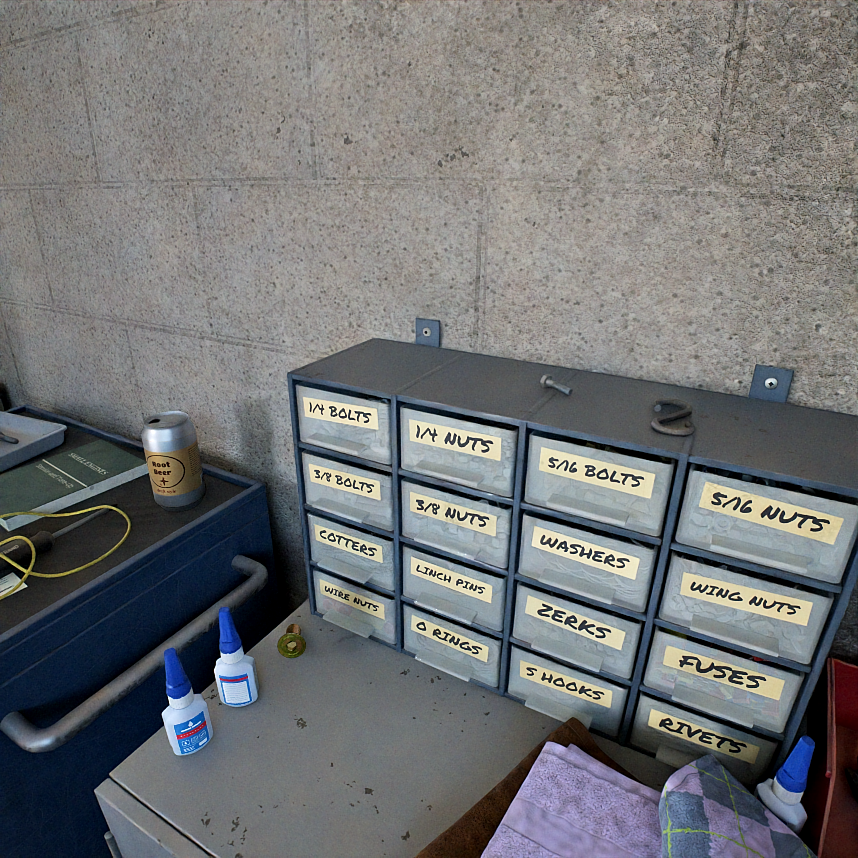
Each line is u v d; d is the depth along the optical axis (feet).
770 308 1.549
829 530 1.204
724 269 1.573
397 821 1.494
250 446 2.835
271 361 2.561
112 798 1.539
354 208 2.088
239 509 2.574
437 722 1.780
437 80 1.779
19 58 2.719
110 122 2.554
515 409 1.554
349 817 1.503
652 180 1.587
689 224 1.578
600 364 1.841
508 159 1.761
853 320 1.462
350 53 1.886
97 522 2.431
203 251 2.547
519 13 1.597
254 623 2.816
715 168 1.505
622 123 1.573
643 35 1.472
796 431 1.423
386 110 1.897
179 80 2.277
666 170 1.561
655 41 1.464
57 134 2.766
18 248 3.283
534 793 1.430
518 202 1.790
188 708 1.617
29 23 2.600
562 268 1.795
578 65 1.573
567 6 1.533
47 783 1.971
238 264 2.462
